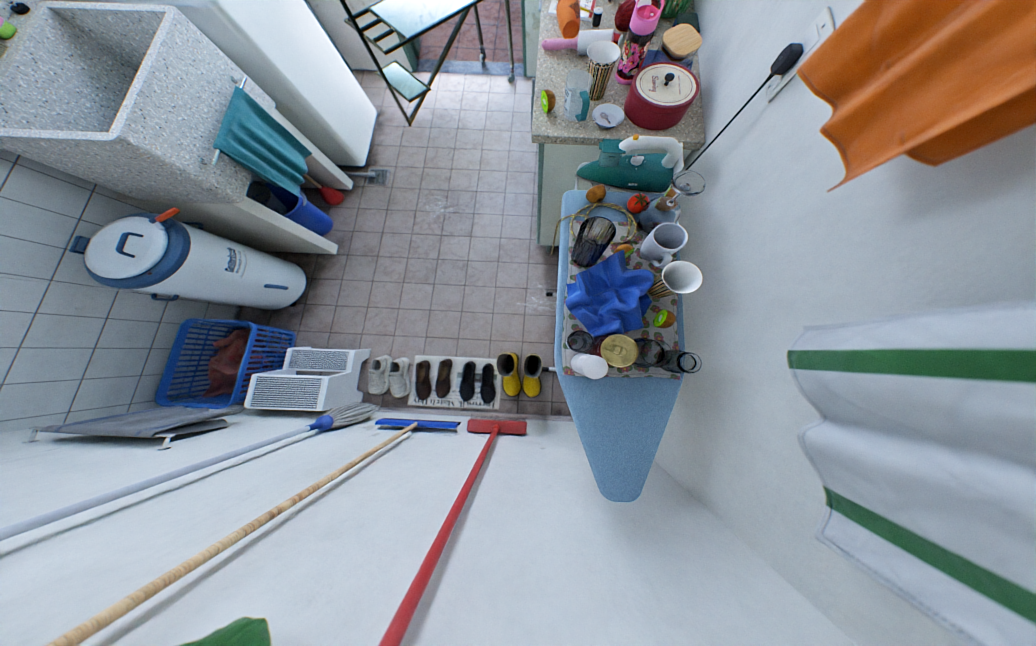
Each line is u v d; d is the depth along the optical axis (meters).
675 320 0.625
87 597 0.342
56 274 0.923
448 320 1.493
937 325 0.217
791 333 0.439
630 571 0.426
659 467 0.829
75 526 0.464
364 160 1.651
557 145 0.758
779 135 0.486
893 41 0.262
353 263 1.563
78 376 0.981
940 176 0.285
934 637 0.269
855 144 0.293
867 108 0.275
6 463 0.662
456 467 0.761
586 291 0.593
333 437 0.949
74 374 0.972
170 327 1.220
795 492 0.416
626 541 0.493
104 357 1.038
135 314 1.111
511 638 0.318
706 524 0.556
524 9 1.493
